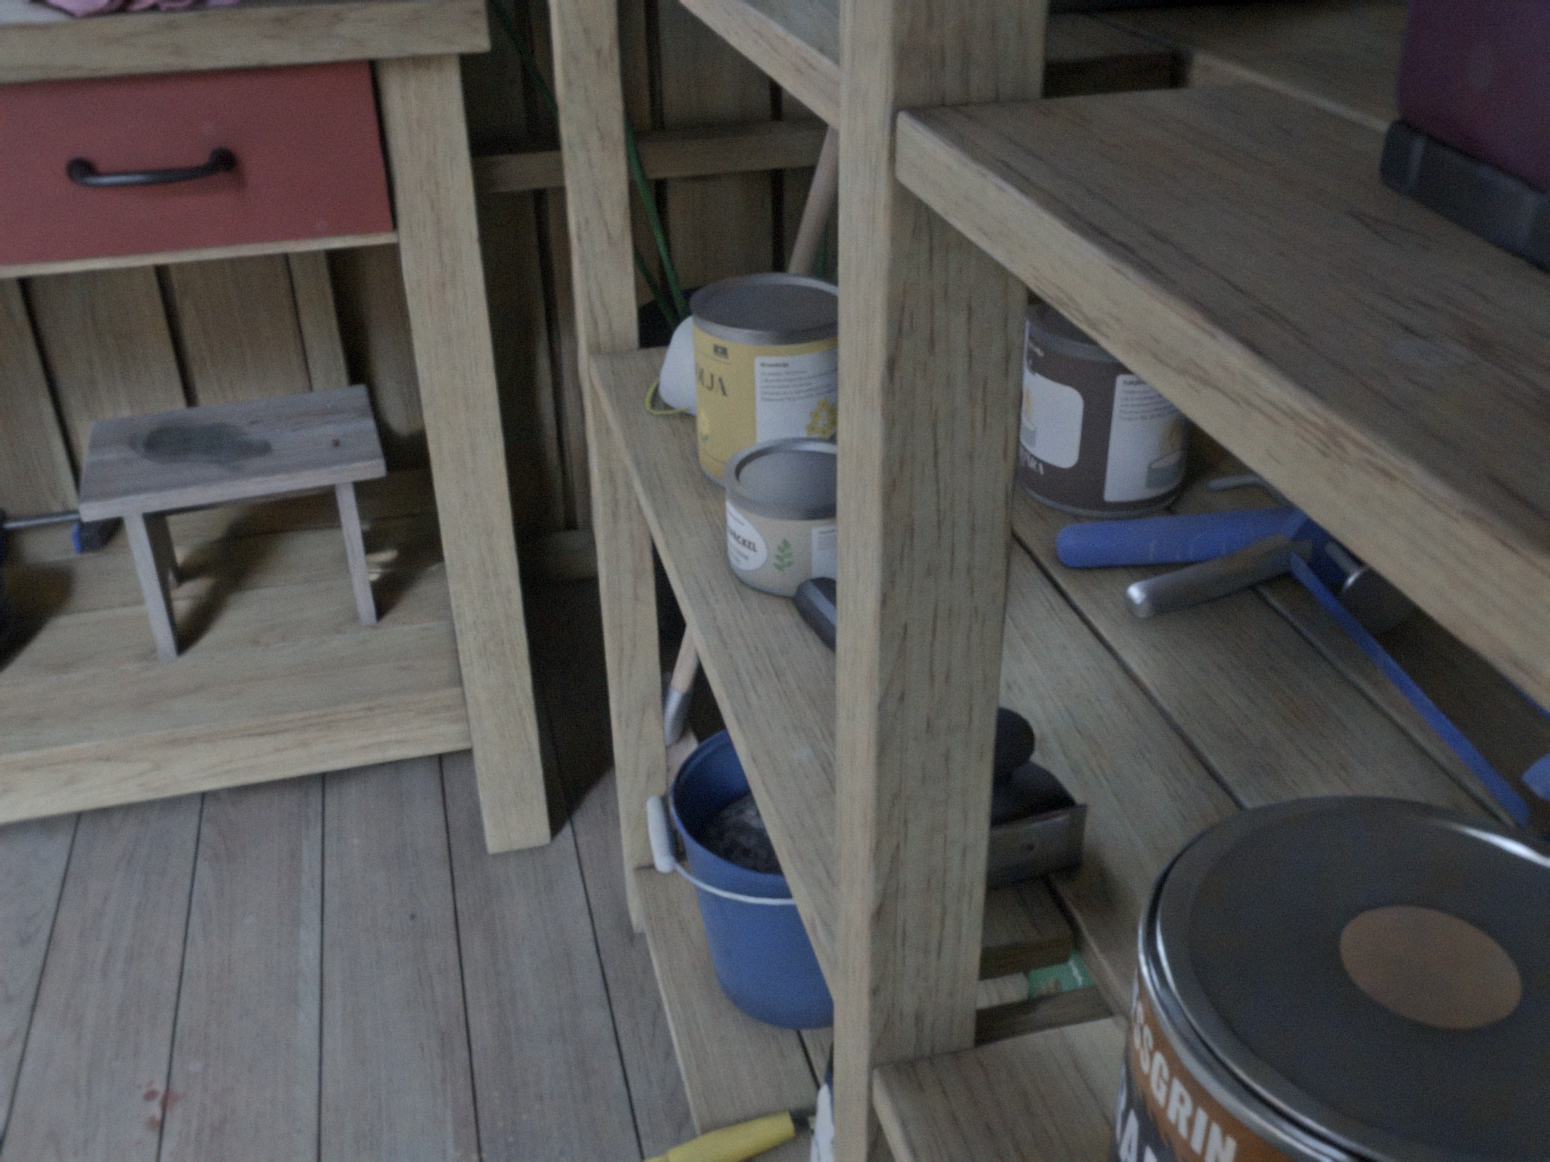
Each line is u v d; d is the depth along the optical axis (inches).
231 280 75.38
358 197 49.76
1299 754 29.06
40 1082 54.49
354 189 49.61
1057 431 37.03
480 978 58.62
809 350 37.07
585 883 63.34
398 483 77.10
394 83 48.68
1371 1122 13.91
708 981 53.56
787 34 19.19
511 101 74.51
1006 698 30.87
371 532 72.50
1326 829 17.53
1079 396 36.22
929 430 17.44
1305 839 17.38
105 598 67.45
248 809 67.98
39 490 78.17
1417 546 8.05
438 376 53.87
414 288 52.10
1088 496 37.36
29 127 46.31
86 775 59.28
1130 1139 16.66
